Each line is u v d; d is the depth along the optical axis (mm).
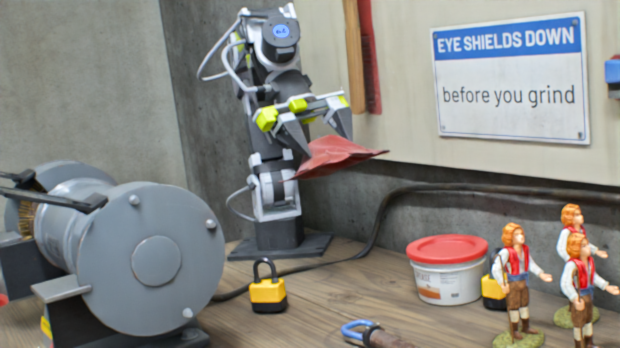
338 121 1111
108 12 1836
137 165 1918
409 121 1146
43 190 1100
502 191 1010
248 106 1321
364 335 884
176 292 855
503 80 966
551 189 944
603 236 917
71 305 847
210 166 1848
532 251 1019
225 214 1834
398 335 927
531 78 928
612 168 863
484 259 1006
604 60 842
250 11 1149
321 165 1039
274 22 1066
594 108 866
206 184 1893
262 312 1060
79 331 855
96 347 918
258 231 1332
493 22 960
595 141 874
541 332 866
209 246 873
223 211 1841
